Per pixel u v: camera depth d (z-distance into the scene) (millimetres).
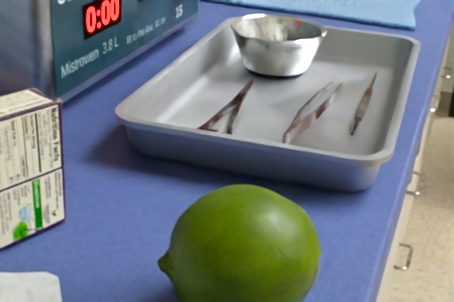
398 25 792
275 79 626
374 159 422
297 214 313
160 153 469
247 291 294
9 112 354
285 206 313
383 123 544
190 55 586
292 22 667
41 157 373
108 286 350
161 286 352
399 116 484
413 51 619
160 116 531
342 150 500
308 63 630
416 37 767
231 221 300
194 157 462
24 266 362
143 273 361
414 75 654
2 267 361
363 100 566
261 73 626
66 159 472
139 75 624
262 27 668
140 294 345
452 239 2118
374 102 586
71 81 525
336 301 347
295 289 304
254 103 573
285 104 573
